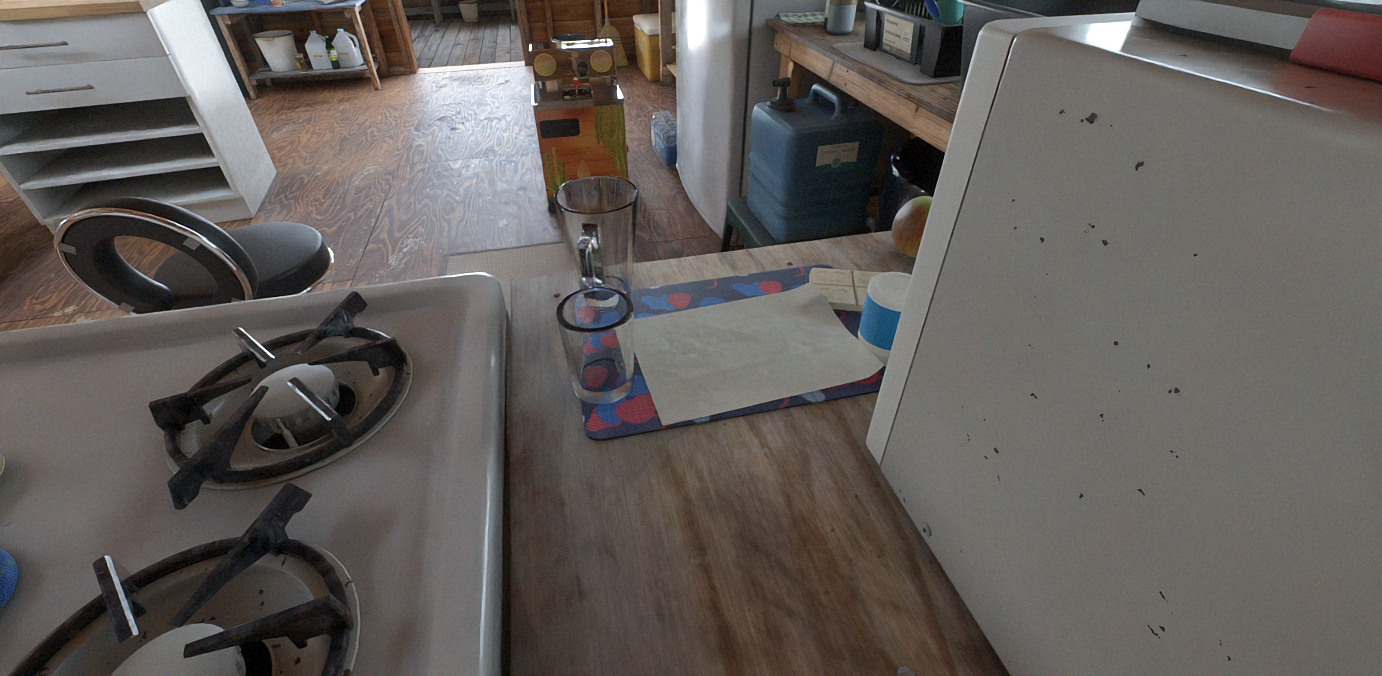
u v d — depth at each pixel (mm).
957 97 1180
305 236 1566
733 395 502
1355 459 156
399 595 352
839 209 1668
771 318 589
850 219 1699
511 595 366
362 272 2357
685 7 2313
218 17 4027
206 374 502
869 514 408
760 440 464
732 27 1917
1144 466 216
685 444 462
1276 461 174
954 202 300
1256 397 177
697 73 2283
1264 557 181
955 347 315
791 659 333
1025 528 282
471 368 494
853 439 463
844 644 339
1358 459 155
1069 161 229
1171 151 191
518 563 383
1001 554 302
